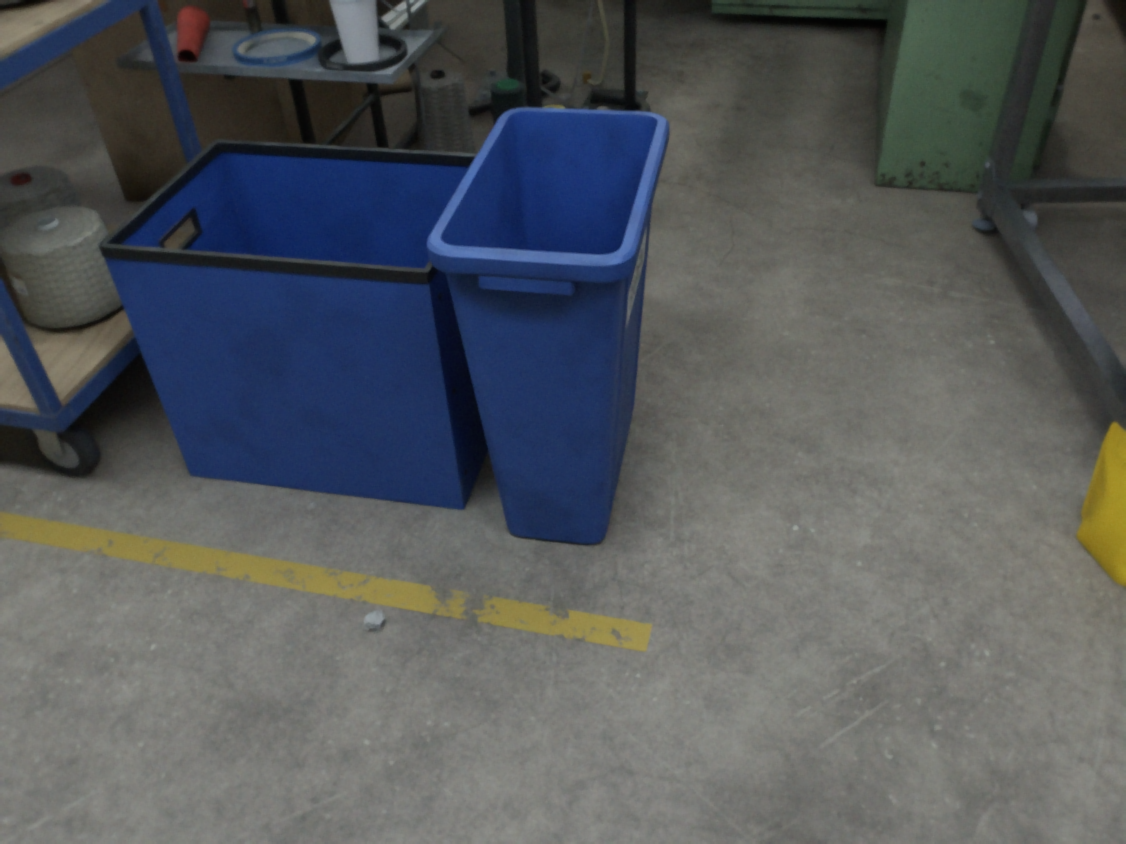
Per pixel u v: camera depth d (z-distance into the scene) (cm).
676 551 152.8
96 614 148.1
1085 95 277.1
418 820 120.9
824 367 186.8
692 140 265.7
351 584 150.4
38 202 177.1
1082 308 178.1
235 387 154.2
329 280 136.5
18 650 143.6
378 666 138.7
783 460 167.5
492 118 282.7
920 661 135.4
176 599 149.7
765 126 270.5
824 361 188.2
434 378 144.1
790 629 140.5
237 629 144.8
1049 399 176.7
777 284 209.5
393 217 170.0
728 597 145.4
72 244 163.3
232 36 196.1
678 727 129.2
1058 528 153.0
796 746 126.3
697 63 308.3
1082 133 258.7
